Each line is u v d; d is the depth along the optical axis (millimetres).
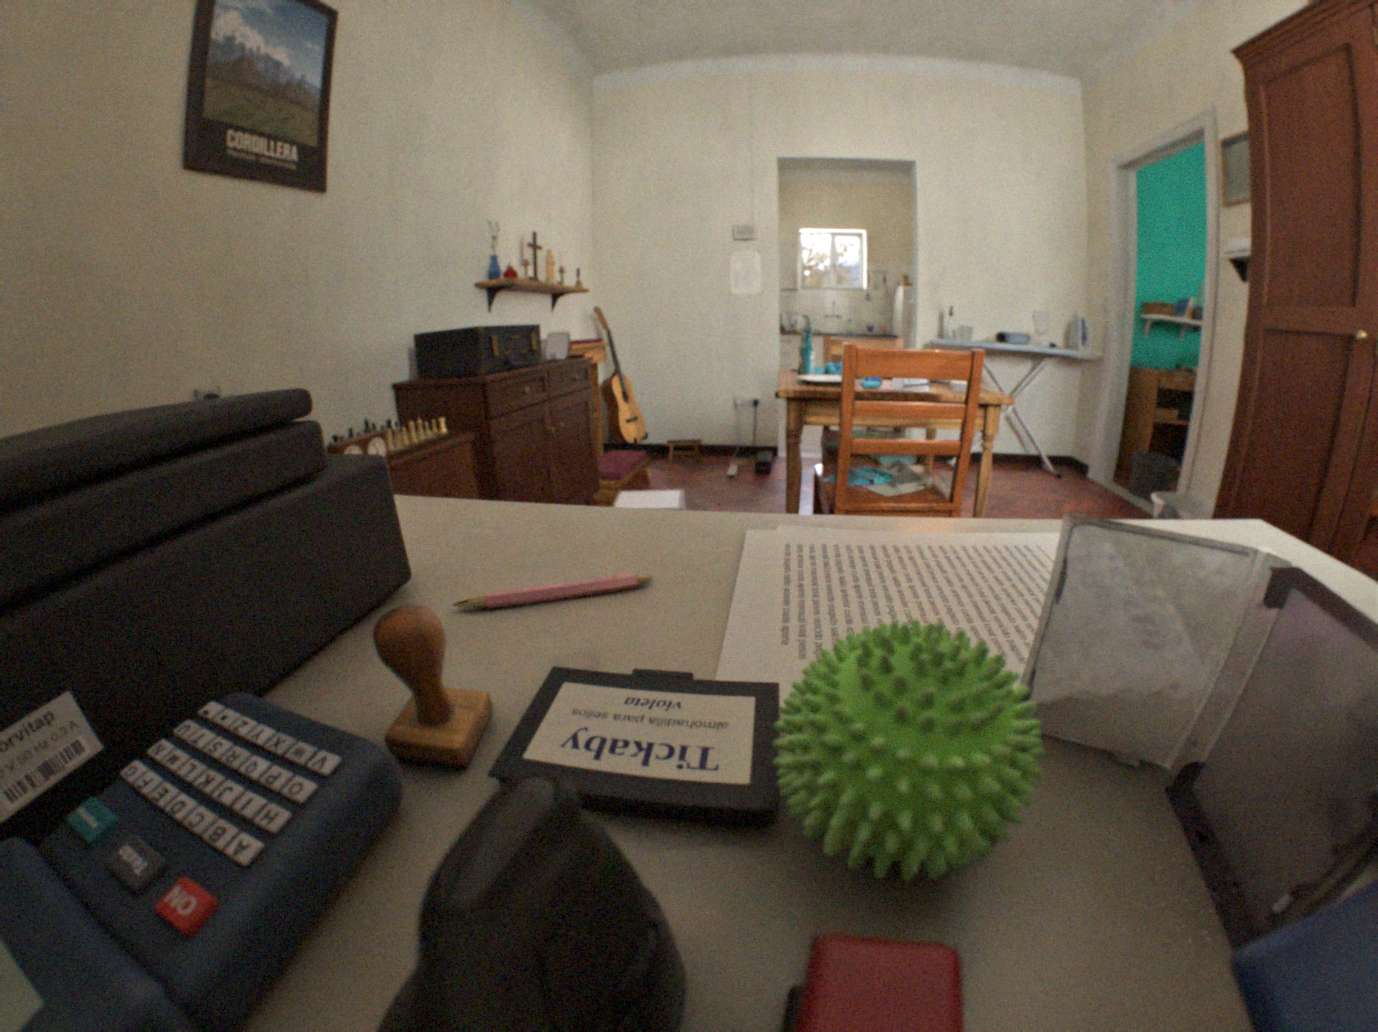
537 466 1962
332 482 250
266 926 76
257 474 197
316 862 100
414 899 116
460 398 1585
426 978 59
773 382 3482
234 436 200
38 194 400
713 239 3249
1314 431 866
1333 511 793
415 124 1485
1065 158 2680
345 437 1402
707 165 3097
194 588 158
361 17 1075
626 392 3529
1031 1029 75
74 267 513
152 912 58
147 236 663
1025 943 101
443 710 184
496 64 1881
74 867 57
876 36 2439
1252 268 1034
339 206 1237
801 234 5844
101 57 420
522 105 2184
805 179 5487
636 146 3112
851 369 1179
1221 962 72
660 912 98
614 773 168
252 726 131
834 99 2834
